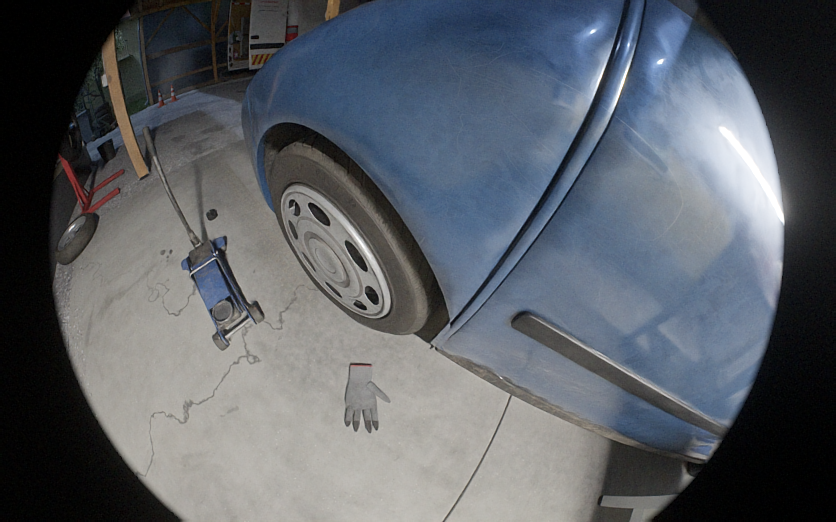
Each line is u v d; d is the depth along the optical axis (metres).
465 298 0.291
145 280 0.502
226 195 0.985
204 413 0.330
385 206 0.327
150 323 0.414
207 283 0.520
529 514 0.273
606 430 0.325
